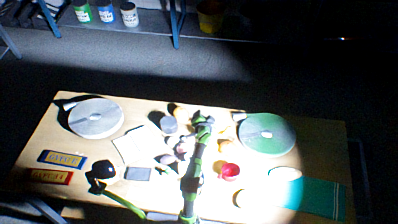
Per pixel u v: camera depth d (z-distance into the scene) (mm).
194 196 1203
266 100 3009
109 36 3618
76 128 1847
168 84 3160
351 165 2584
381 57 3312
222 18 3194
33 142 1849
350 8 3314
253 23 3139
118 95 3088
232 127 1880
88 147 1820
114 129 1854
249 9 3273
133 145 1815
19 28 3729
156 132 1871
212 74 3229
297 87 3097
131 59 3386
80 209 2233
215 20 3197
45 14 3354
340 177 1675
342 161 1731
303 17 3478
